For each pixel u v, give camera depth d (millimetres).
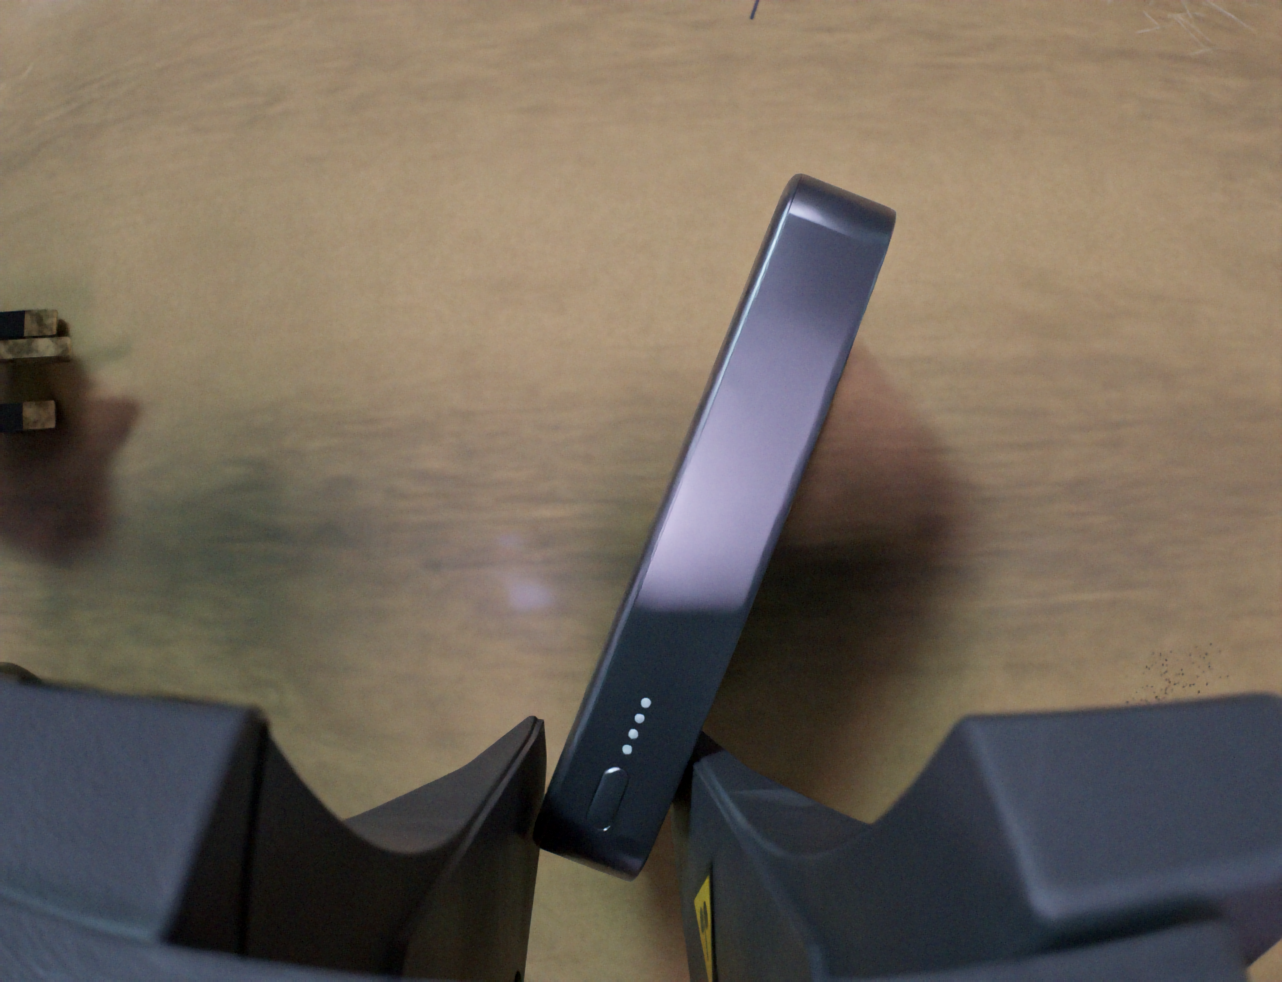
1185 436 175
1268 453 175
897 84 177
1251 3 176
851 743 175
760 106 177
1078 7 177
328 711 176
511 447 177
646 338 177
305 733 176
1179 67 176
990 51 177
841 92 177
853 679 176
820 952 55
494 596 176
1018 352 176
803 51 177
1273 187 176
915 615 176
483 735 176
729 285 177
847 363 176
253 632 177
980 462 176
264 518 177
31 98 179
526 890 117
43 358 155
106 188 178
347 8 178
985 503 175
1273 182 176
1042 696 175
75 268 178
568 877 176
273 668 177
